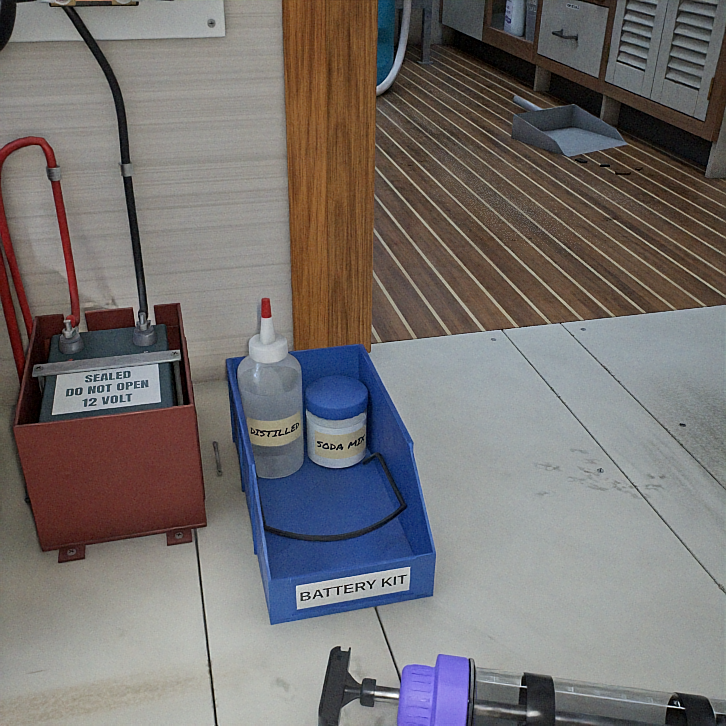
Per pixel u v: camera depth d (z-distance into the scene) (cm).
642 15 214.2
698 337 127.2
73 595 79.8
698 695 64.1
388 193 185.5
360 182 106.8
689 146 210.9
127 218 100.2
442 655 65.7
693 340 126.4
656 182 194.5
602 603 79.6
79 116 93.2
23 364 104.6
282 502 91.5
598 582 82.0
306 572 82.2
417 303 136.6
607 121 241.1
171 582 81.4
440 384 114.4
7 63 88.9
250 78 95.7
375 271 147.8
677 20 199.4
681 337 127.2
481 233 164.6
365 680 65.7
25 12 85.9
